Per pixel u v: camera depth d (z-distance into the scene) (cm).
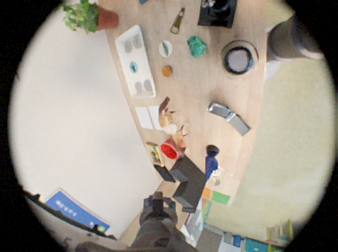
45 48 27.4
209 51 30.5
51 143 34.4
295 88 74.7
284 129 95.9
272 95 89.4
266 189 144.1
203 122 45.0
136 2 31.5
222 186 59.5
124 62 48.3
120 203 66.8
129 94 61.0
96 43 44.4
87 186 48.0
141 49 41.7
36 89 28.0
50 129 33.9
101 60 48.7
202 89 38.2
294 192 117.5
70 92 39.2
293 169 106.6
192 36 30.5
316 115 71.6
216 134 44.6
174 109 49.6
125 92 62.0
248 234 255.6
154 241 5.6
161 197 12.6
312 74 61.3
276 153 112.0
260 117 105.6
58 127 36.6
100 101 52.0
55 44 30.0
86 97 45.7
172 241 5.3
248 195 171.8
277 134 102.5
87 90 45.6
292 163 104.6
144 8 31.7
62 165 38.2
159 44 37.2
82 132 45.7
